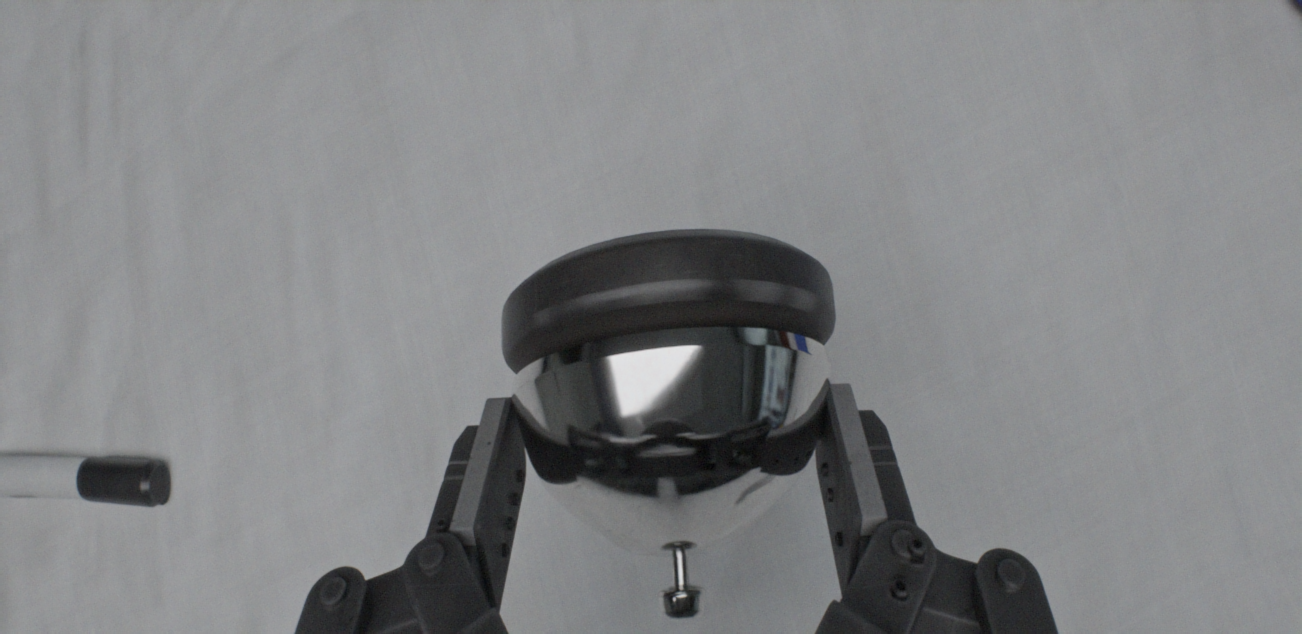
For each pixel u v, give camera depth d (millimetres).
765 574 299
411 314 323
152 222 342
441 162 324
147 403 338
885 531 136
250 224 335
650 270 136
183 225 340
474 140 323
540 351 156
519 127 321
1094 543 284
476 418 317
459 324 320
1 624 345
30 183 354
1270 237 279
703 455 139
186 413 335
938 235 297
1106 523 283
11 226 354
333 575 138
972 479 291
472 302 320
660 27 315
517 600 312
